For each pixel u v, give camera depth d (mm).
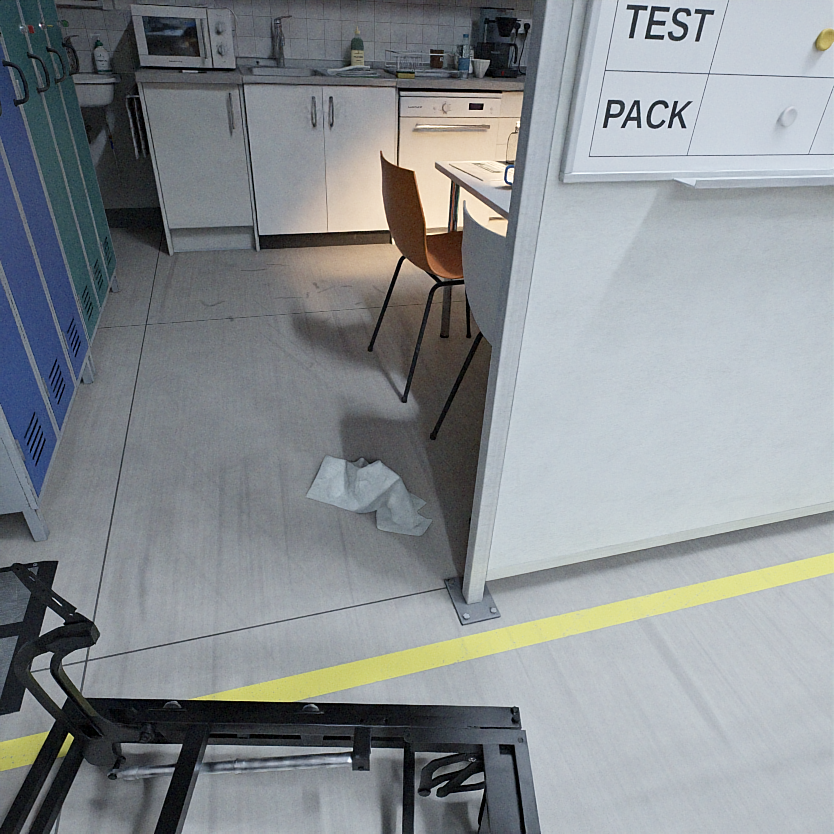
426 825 1091
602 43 852
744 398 1367
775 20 904
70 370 1962
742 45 910
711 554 1686
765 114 983
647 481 1430
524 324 1089
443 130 3473
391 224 2153
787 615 1522
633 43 863
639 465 1390
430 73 3438
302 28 3519
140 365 2407
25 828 1058
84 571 1535
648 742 1236
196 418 2120
